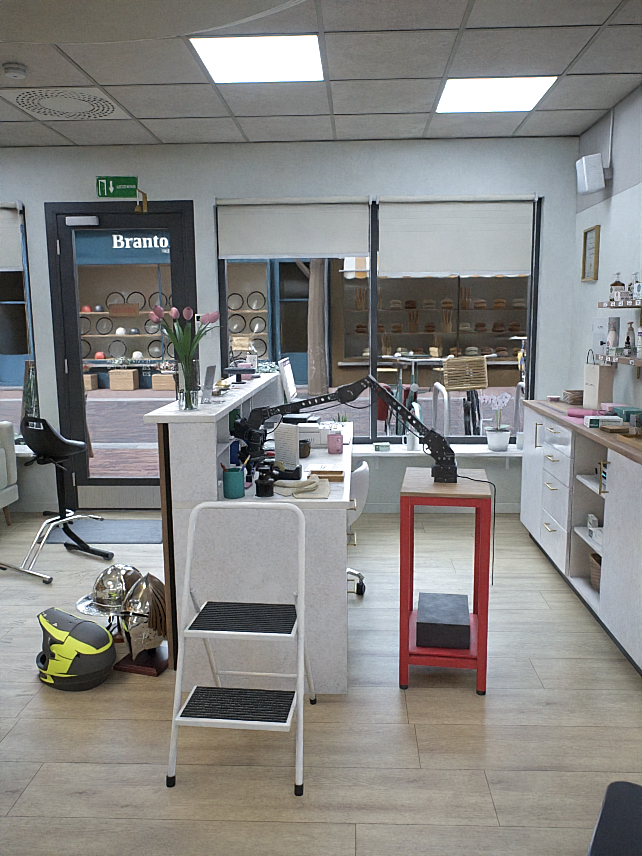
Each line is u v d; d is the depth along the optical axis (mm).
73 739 2375
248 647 2631
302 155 4785
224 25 2484
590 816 1986
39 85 3611
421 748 2308
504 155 4732
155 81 3567
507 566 4002
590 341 4488
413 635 2804
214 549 2576
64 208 4906
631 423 3317
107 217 4908
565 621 3267
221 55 3218
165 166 4832
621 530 2802
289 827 1953
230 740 2361
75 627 2711
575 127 4494
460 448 4953
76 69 3388
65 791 2111
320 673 2635
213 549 2576
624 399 3917
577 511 3507
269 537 2560
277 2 2313
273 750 2304
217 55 3217
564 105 4025
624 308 3914
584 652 2962
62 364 5079
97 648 2670
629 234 3839
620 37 3064
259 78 3527
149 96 3803
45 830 1949
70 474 5207
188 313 2428
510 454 4796
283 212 4831
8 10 2355
